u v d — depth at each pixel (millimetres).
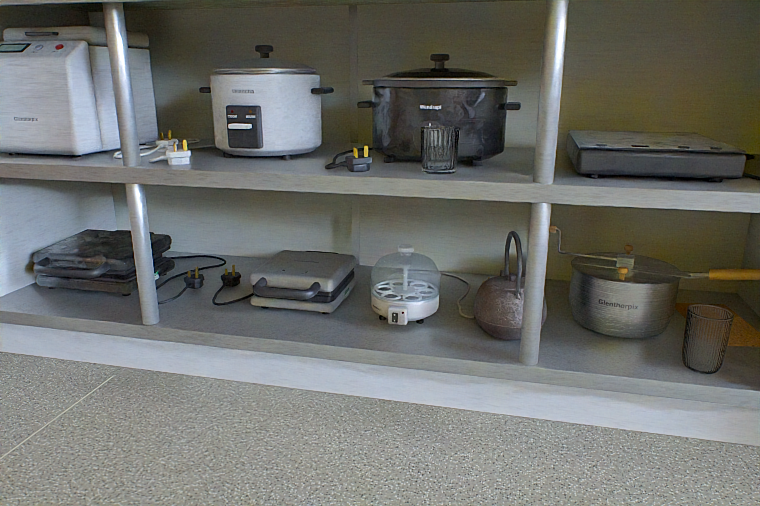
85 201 1862
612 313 1297
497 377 1224
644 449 1154
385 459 1124
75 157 1431
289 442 1176
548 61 1039
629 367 1199
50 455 1136
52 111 1380
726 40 1454
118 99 1251
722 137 1517
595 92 1555
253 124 1331
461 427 1226
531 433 1205
